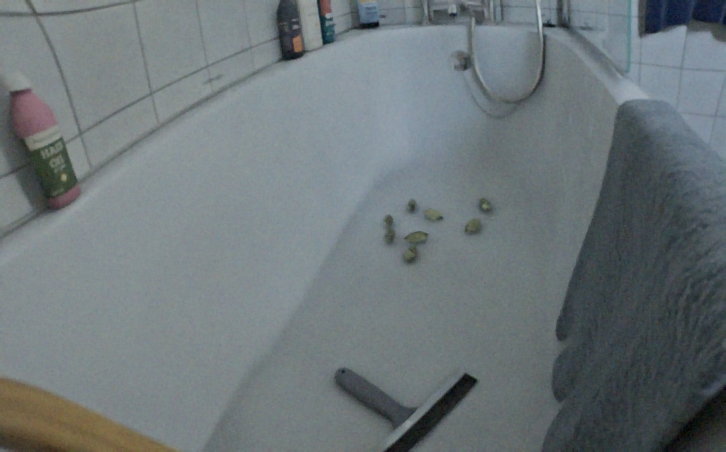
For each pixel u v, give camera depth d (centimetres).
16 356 31.6
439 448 55.3
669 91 113.2
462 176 122.6
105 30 45.7
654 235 29.6
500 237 97.4
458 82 121.6
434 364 69.3
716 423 18.4
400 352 72.5
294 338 76.8
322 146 99.8
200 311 60.2
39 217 37.9
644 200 32.9
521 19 117.8
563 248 79.4
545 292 78.7
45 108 35.1
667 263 24.7
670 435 19.6
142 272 49.6
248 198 73.1
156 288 52.0
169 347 53.2
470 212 107.7
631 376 25.4
